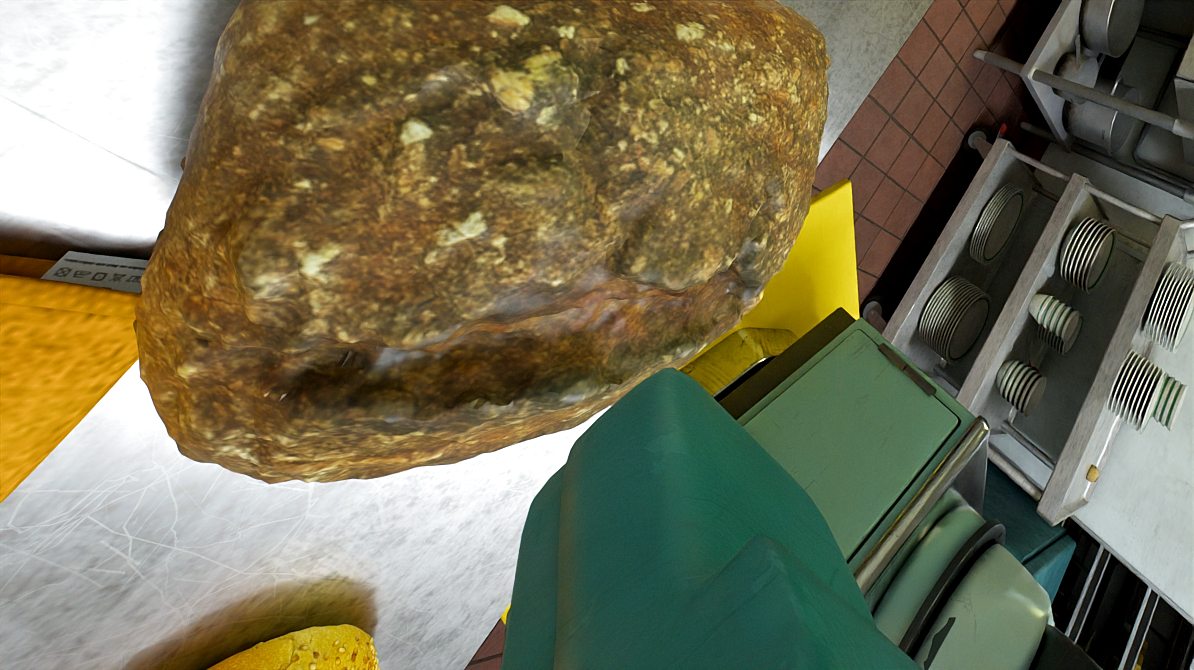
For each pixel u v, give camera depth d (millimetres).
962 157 2090
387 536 166
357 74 100
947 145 1987
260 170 93
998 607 329
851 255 596
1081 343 1872
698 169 138
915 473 374
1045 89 1929
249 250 88
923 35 1725
